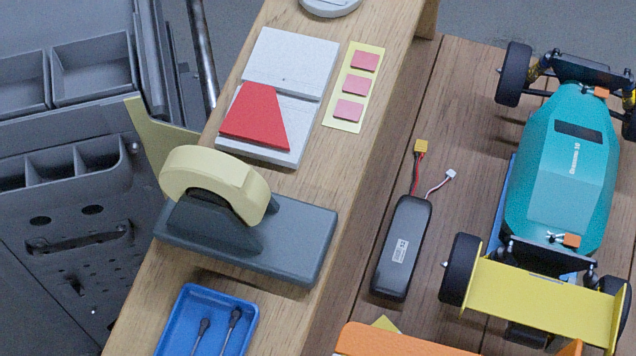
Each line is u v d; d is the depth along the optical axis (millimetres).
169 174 647
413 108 1135
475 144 1105
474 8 2344
